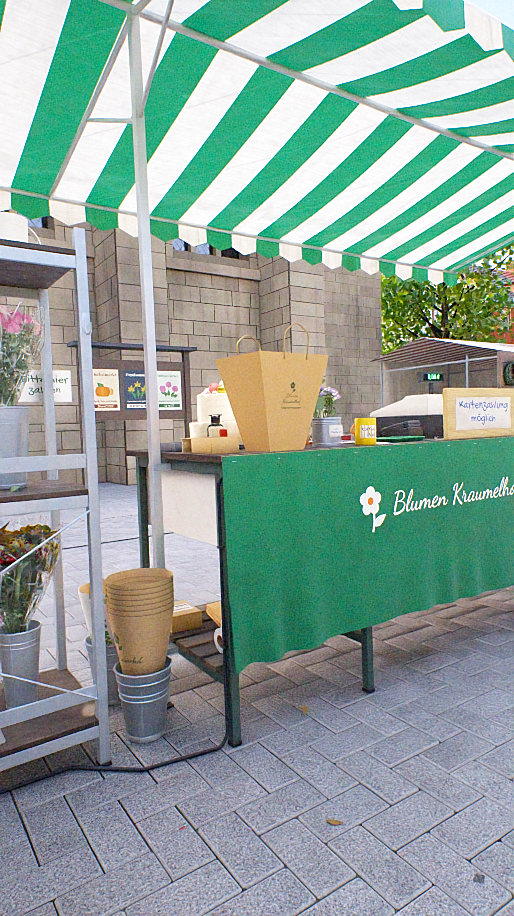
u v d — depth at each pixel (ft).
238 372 5.872
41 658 8.123
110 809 4.867
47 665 7.873
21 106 7.431
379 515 6.569
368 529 6.475
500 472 7.831
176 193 9.728
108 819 4.747
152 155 8.698
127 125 8.021
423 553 6.993
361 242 12.487
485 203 11.620
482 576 7.662
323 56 6.972
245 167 9.241
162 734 5.962
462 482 7.381
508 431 8.017
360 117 8.522
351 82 7.648
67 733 5.262
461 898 3.877
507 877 4.044
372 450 6.482
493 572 7.763
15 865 4.308
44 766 5.523
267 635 5.649
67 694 5.261
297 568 5.899
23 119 7.655
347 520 6.296
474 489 7.528
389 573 6.671
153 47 6.836
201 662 6.186
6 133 7.859
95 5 6.226
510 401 8.026
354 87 7.820
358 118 8.535
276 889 3.988
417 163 9.830
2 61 6.734
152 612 5.679
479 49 6.449
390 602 6.668
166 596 5.797
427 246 13.222
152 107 7.753
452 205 11.449
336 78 7.586
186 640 6.627
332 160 9.361
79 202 9.543
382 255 13.368
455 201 11.310
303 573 5.931
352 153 9.272
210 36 6.736
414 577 6.902
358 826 4.561
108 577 5.998
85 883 4.131
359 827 4.550
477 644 8.074
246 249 11.472
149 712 5.807
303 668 7.455
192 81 7.410
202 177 9.370
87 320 5.255
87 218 9.684
